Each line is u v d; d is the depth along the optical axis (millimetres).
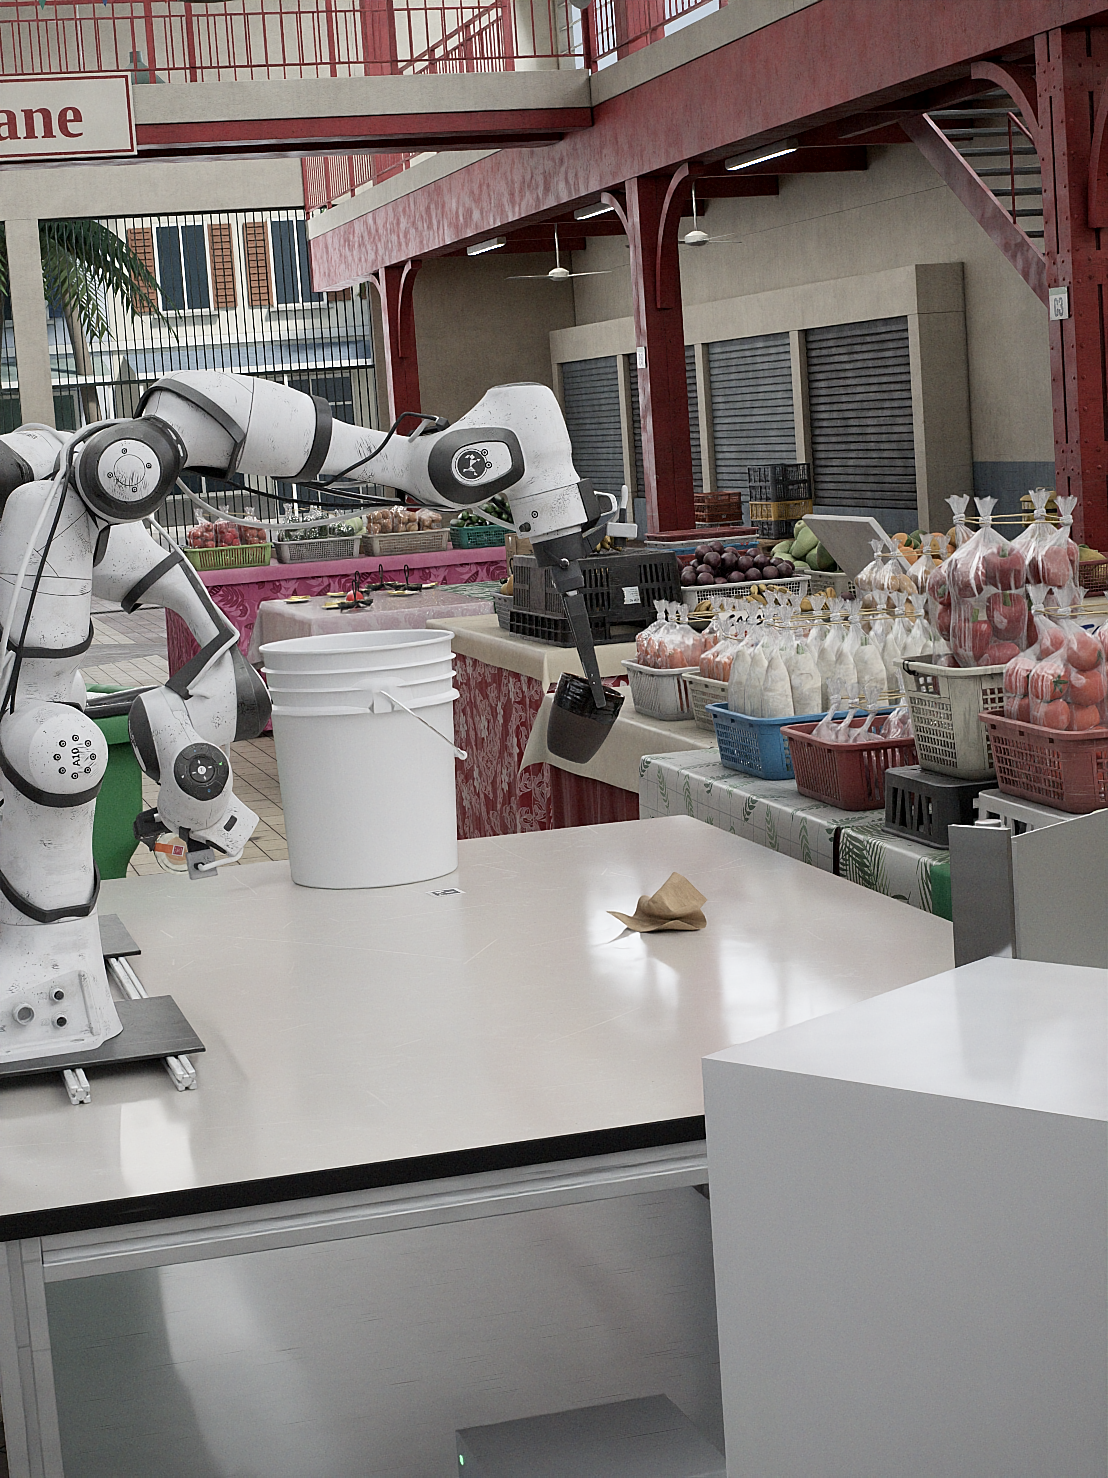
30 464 3295
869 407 23593
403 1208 2492
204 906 3864
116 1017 2957
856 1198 1497
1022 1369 1431
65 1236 2394
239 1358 3713
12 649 2855
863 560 7284
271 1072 2831
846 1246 1507
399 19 32794
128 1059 2837
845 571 7504
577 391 32728
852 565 7405
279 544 13365
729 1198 1566
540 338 33715
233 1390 3589
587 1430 3000
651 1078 2696
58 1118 2696
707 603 7828
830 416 24536
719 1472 2859
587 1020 2973
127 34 31911
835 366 24288
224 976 3352
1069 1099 1417
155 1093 2773
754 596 7669
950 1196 1450
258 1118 2644
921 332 22188
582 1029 2931
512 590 8132
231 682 3270
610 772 5759
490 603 10702
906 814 3907
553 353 33341
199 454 2912
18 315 31911
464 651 8350
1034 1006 1635
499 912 3659
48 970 2886
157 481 2836
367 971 3323
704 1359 3586
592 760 5897
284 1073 2823
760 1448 1577
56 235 32042
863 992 3017
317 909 3777
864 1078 1491
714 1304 3804
